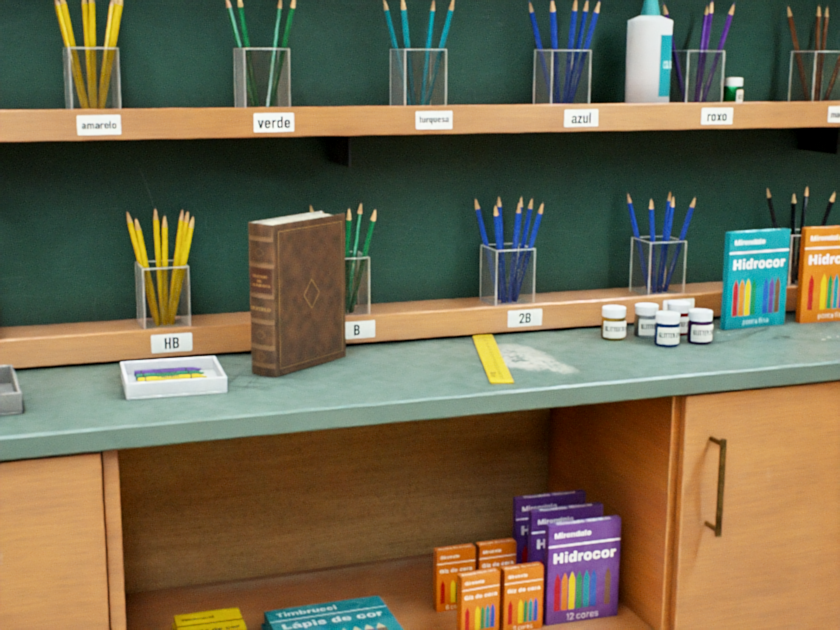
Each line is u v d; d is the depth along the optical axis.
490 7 2.057
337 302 1.846
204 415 1.579
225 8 1.917
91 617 1.580
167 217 1.950
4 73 1.831
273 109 1.828
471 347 1.942
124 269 1.944
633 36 2.056
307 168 2.008
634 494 1.952
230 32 1.926
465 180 2.102
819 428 1.900
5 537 1.525
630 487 1.963
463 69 2.062
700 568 1.878
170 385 1.656
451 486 2.193
